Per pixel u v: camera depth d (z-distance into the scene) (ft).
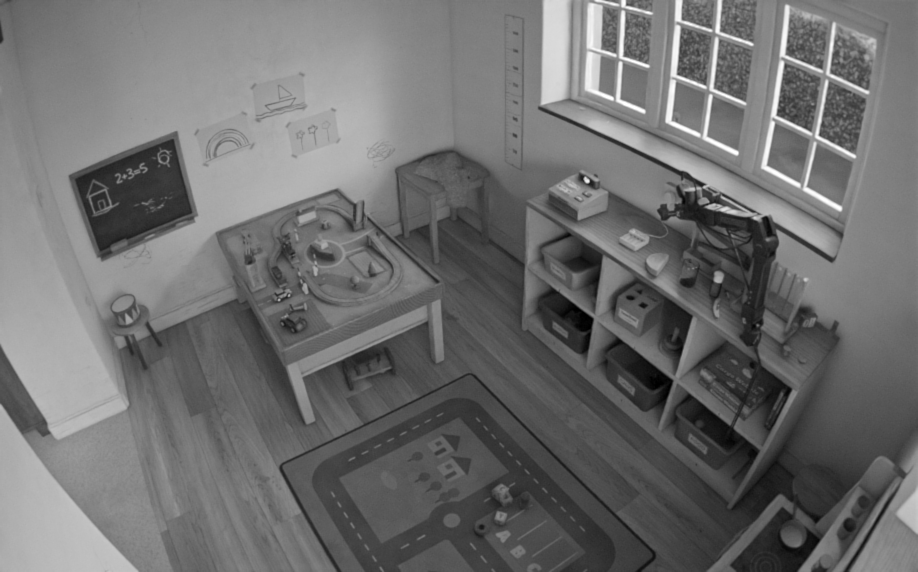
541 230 8.854
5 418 3.092
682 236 7.568
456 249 12.020
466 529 6.899
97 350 7.794
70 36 6.473
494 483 7.465
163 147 8.515
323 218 10.188
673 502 6.997
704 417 7.750
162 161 8.630
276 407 8.646
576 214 7.863
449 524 6.967
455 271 11.397
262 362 9.468
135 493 7.152
